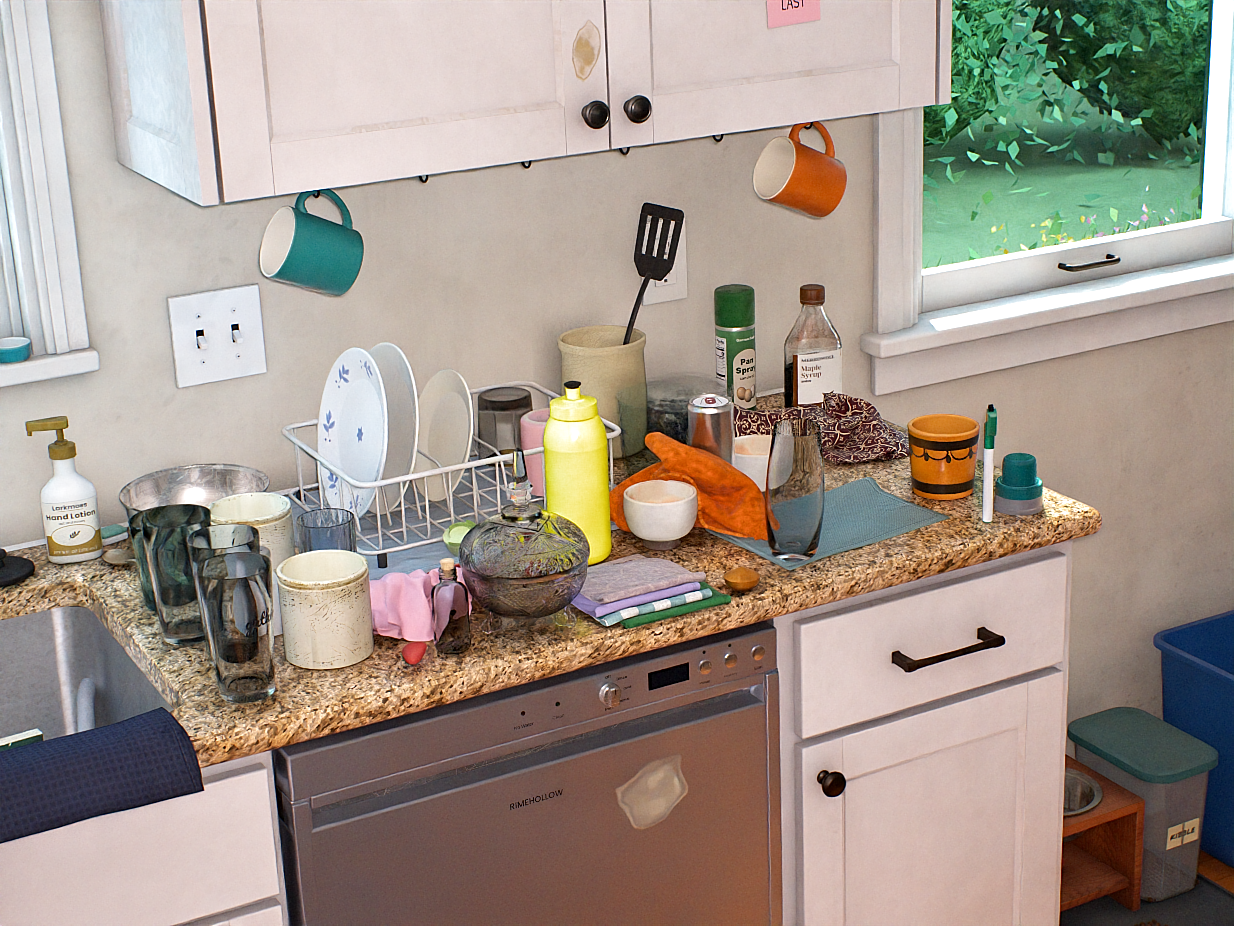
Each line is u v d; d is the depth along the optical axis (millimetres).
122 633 2333
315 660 2185
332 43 2260
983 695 2567
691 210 2913
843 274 3071
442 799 2217
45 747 2008
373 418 2501
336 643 2181
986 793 2625
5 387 2509
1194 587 3619
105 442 2589
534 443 2577
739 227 2959
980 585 2515
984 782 2618
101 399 2572
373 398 2503
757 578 2343
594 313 2882
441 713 2196
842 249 3057
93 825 2030
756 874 2462
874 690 2477
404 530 2445
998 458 3317
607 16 2405
